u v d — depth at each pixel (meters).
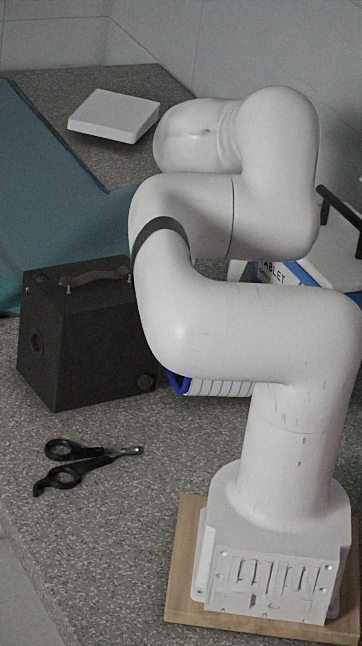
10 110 2.100
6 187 1.877
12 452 1.396
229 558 1.180
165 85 2.289
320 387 1.134
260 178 1.287
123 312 1.441
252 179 1.291
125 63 2.510
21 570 1.838
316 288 1.142
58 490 1.353
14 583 1.814
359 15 1.810
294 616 1.208
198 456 1.430
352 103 1.854
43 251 1.737
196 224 1.266
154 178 1.283
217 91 2.201
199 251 1.288
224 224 1.276
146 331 1.141
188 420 1.482
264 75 2.059
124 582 1.251
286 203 1.284
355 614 1.228
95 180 1.943
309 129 1.294
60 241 1.764
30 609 1.775
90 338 1.436
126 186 1.927
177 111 1.430
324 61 1.904
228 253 1.297
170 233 1.189
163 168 1.490
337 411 1.156
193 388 1.483
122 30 2.505
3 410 1.456
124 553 1.286
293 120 1.289
